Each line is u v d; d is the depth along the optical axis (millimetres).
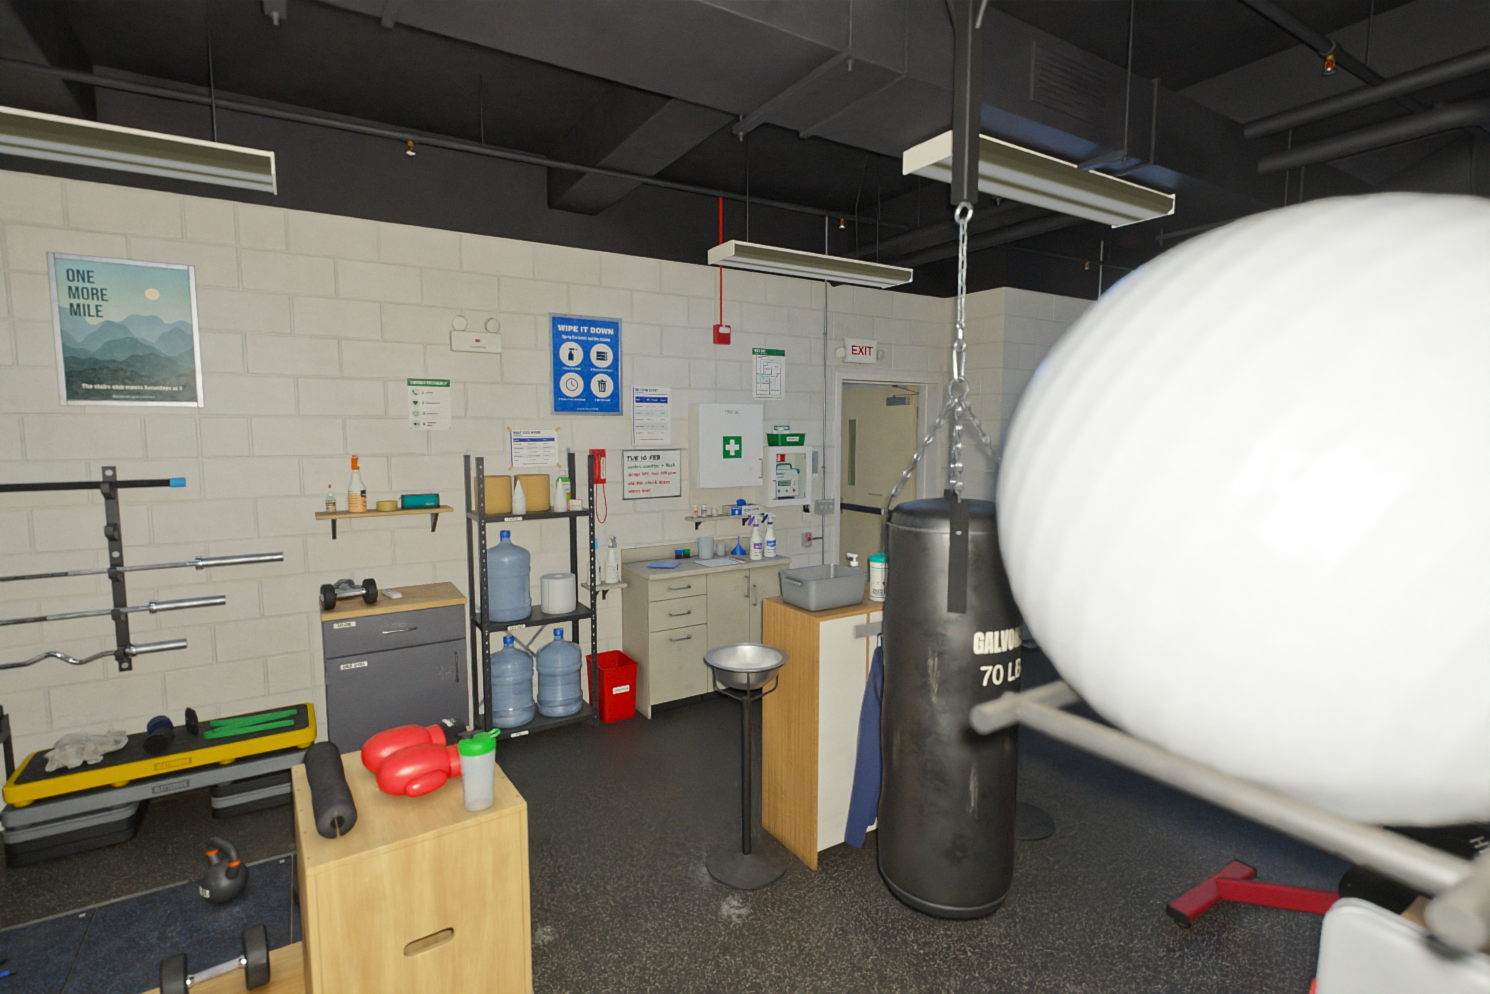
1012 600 1763
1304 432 450
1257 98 3070
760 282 5001
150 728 3246
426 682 3626
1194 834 3131
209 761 3182
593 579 4142
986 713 692
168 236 3289
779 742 3037
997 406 5584
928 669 1767
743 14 1633
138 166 2334
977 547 1708
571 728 4218
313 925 1649
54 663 3199
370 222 3714
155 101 3226
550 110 3555
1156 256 6525
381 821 1832
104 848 3019
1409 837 3099
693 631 4451
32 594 3142
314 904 1647
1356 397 439
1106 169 2606
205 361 3398
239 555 3459
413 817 1851
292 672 3689
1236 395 479
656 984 2288
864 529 6841
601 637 4583
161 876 2832
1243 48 2965
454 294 3956
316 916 1651
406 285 3825
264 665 3626
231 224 3407
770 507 5201
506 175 4049
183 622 3433
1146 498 512
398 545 3907
